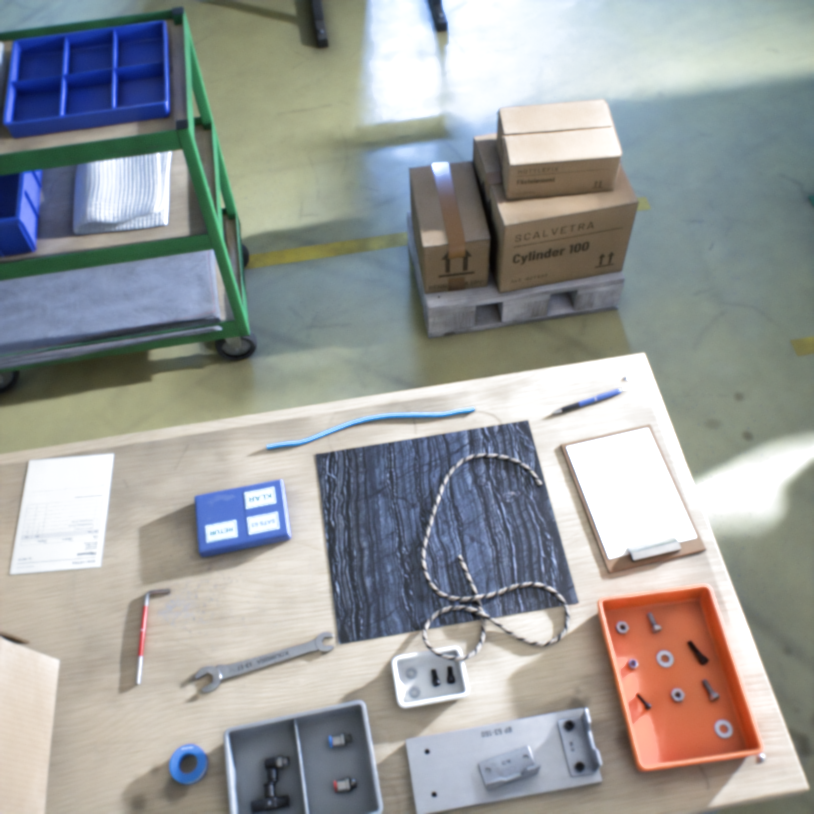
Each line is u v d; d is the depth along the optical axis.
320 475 1.522
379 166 3.163
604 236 2.529
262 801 1.233
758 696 1.300
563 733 1.264
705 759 1.219
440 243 2.493
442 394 1.602
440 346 2.731
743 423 2.544
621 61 3.419
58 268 2.256
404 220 3.018
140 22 2.225
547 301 2.692
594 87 3.344
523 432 1.552
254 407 2.638
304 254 2.953
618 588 1.395
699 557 1.418
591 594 1.392
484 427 1.560
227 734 1.272
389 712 1.308
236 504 1.475
